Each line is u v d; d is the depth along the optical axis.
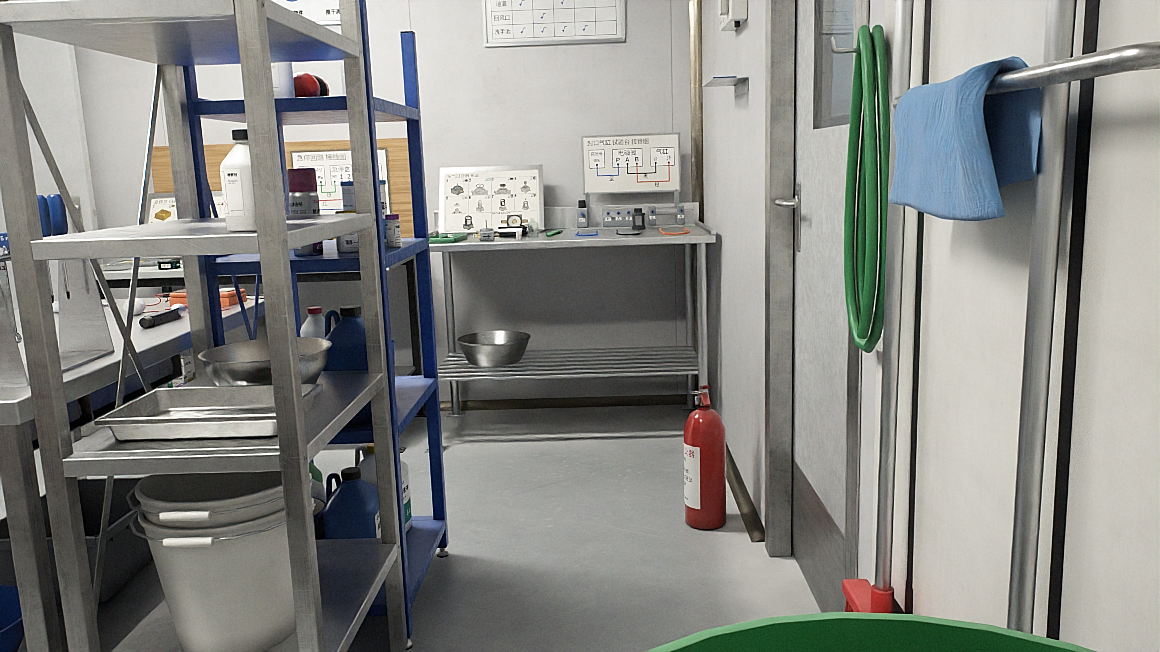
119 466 1.470
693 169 4.162
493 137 4.155
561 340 4.319
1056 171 0.838
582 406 4.344
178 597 1.587
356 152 1.930
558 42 4.063
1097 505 0.839
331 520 2.265
